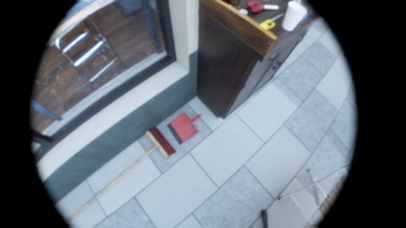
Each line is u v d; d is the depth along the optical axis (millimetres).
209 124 1403
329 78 1621
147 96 1005
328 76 1633
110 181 1212
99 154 1071
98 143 957
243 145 1329
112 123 933
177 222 1103
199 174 1240
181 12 680
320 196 1142
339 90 1560
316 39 1887
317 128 1383
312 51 1783
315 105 1480
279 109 1460
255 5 647
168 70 1085
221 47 738
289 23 592
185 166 1264
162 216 1118
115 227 1076
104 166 1258
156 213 1126
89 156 993
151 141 1344
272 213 1115
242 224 1092
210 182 1216
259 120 1417
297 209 1116
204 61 958
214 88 1084
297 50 1777
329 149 1300
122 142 1187
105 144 1029
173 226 1091
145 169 1254
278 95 1520
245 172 1243
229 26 598
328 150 1297
